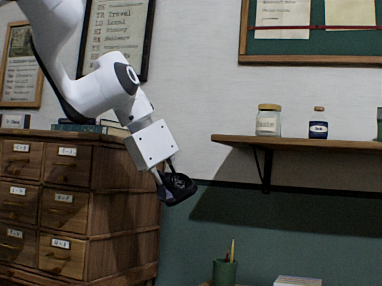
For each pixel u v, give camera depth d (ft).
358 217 4.576
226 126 5.216
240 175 5.096
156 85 5.597
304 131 4.887
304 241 4.756
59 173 4.126
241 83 5.204
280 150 4.962
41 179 4.210
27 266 4.180
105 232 4.192
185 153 5.364
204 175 5.251
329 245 4.654
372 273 4.451
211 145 5.258
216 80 5.319
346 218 4.621
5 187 4.362
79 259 3.957
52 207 4.119
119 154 4.383
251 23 5.193
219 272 4.468
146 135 3.621
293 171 4.885
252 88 5.151
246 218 5.016
